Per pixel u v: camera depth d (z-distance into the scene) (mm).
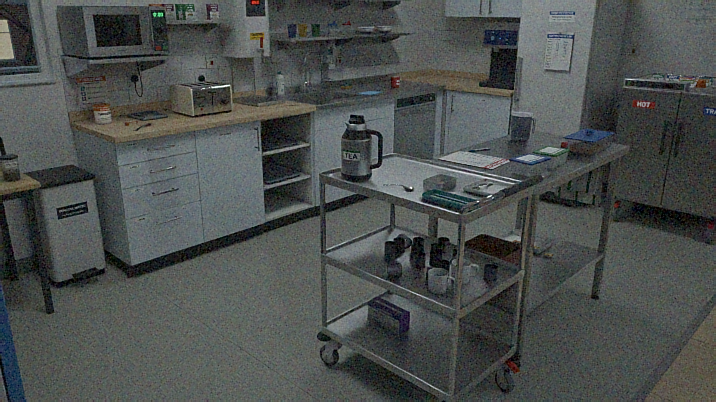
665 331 2976
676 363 2711
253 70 4439
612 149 2944
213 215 3796
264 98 4353
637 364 2700
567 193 3400
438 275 2218
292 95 4680
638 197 4282
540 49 4579
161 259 3661
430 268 2264
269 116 3912
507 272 2350
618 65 4793
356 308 2763
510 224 4415
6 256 3497
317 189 4448
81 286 3421
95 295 3315
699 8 4342
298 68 4806
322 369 2646
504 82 5176
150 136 3320
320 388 2515
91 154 3480
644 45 4657
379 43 5457
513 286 2814
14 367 670
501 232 4258
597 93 4606
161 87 3965
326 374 2610
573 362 2710
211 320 3054
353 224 4401
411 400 2442
